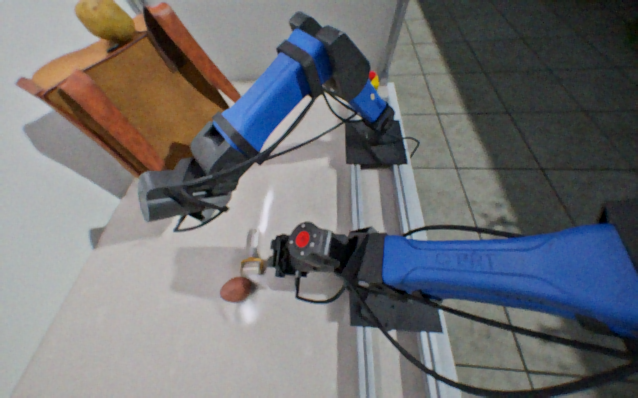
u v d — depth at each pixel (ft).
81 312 1.657
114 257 1.861
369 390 1.235
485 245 0.602
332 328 1.480
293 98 0.920
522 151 4.970
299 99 0.948
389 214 1.866
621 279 0.403
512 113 5.573
